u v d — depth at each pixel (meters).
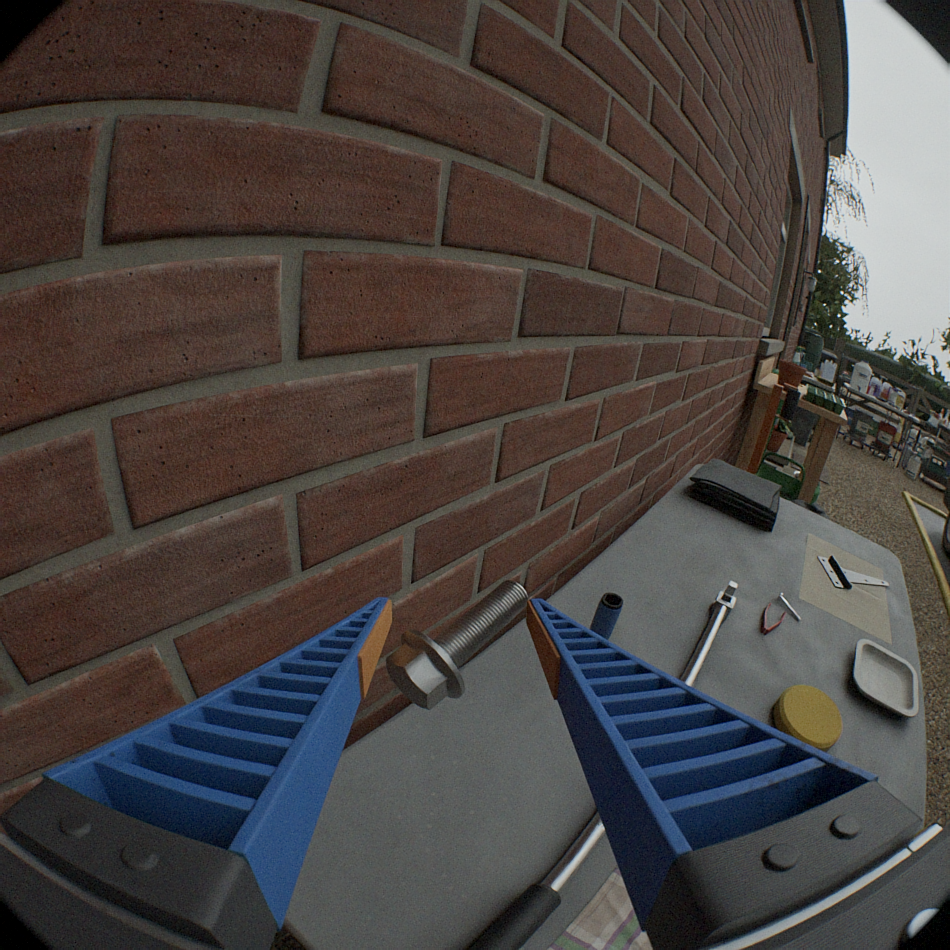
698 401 1.107
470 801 0.331
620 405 0.673
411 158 0.250
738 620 0.576
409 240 0.282
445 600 0.499
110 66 0.096
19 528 0.153
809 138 2.150
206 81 0.138
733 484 0.894
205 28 0.117
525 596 0.158
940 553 2.419
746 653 0.516
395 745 0.373
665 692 0.080
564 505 0.654
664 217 0.567
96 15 0.070
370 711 0.477
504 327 0.395
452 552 0.473
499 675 0.466
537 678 0.467
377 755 0.360
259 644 0.314
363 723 0.473
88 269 0.145
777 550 0.762
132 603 0.220
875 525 2.729
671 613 0.582
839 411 1.673
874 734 0.369
